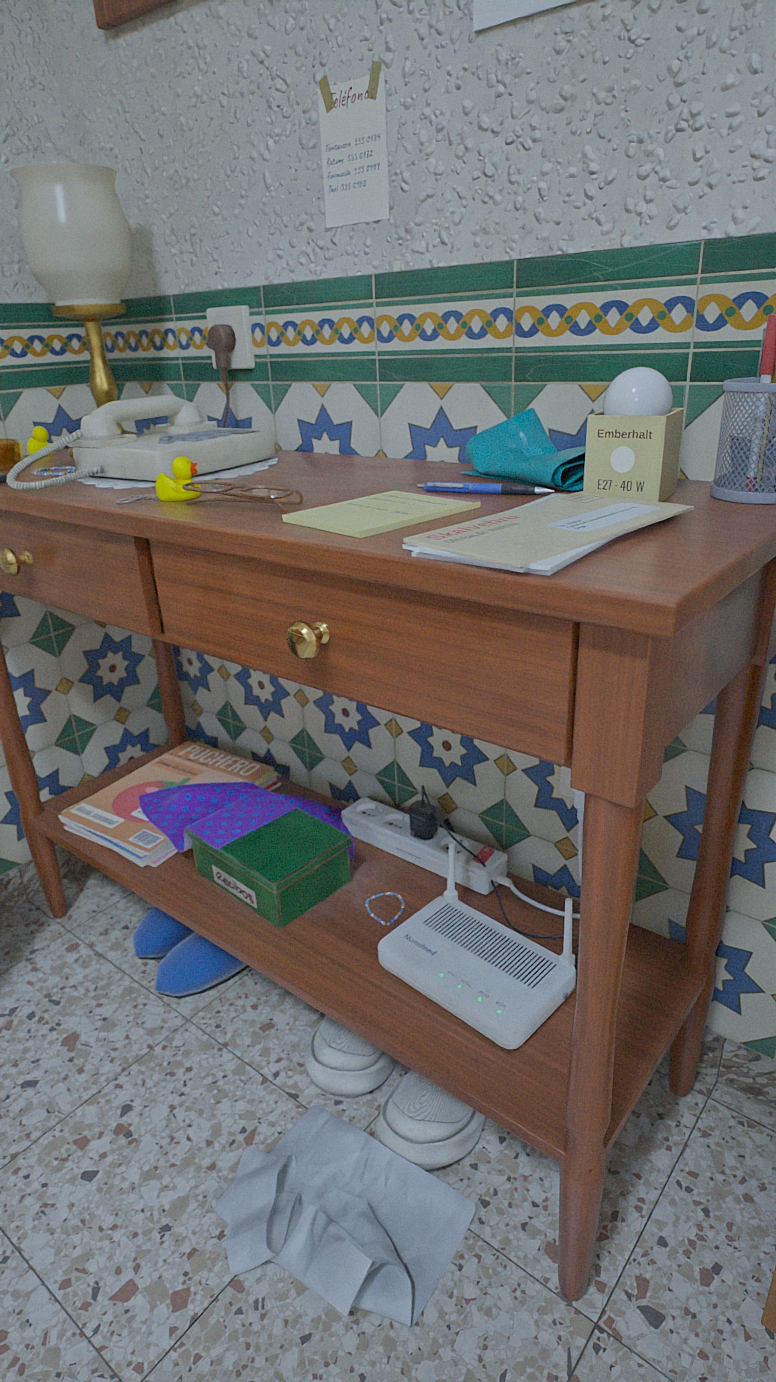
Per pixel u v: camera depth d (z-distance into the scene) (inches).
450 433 38.78
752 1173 37.34
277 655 28.95
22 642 53.69
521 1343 31.54
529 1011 34.08
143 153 45.04
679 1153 38.40
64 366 51.64
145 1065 44.45
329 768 53.97
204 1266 34.69
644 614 18.83
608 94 29.43
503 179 32.92
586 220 31.44
